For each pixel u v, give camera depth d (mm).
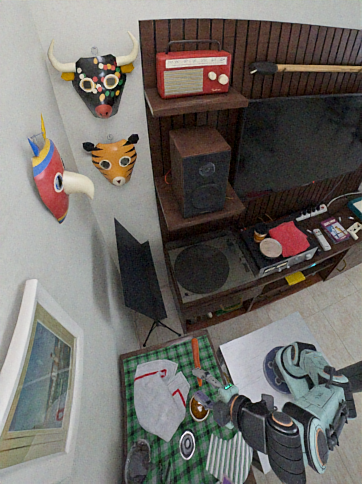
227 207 977
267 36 874
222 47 858
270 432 301
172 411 699
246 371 894
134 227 1316
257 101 920
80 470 436
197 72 749
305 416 327
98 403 559
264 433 314
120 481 637
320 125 1117
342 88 1161
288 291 1746
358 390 548
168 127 983
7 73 437
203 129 886
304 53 977
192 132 867
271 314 1693
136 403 713
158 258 1573
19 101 481
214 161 794
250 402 358
